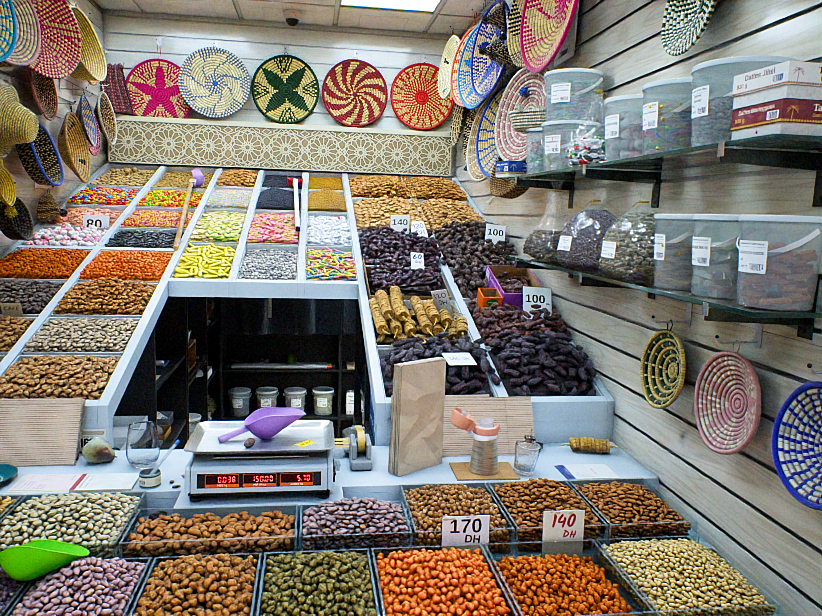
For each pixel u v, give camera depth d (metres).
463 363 2.201
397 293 2.633
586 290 2.415
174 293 2.761
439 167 4.554
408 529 1.538
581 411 2.166
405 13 4.063
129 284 2.590
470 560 1.448
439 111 4.539
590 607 1.345
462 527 1.528
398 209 3.669
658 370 1.829
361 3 3.928
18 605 1.232
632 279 1.631
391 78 4.506
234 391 4.462
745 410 1.475
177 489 1.713
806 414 1.283
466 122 4.107
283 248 3.226
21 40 2.617
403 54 4.494
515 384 2.213
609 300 2.229
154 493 1.697
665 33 1.763
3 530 1.452
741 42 1.558
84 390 1.978
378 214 3.606
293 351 4.643
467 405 2.067
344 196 4.053
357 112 4.469
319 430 1.847
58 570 1.319
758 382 1.400
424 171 4.543
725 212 1.610
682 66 1.805
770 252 1.188
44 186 3.308
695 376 1.727
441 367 1.904
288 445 1.722
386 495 1.787
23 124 2.661
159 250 3.035
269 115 4.373
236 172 4.145
